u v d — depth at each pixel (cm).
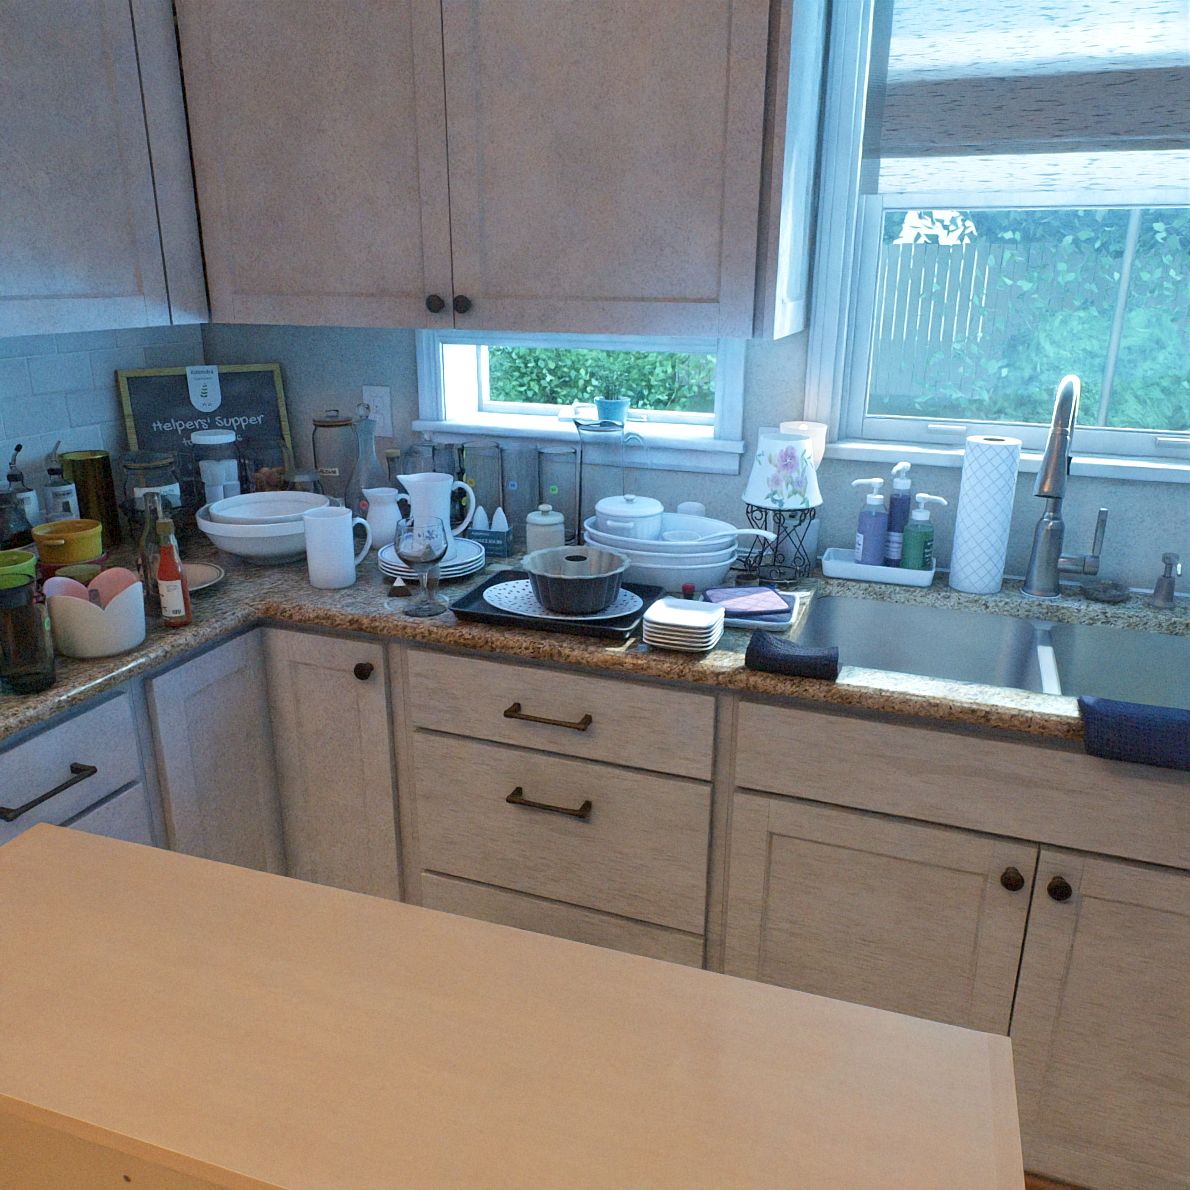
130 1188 73.8
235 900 94.8
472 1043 77.5
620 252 166.5
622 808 162.3
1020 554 188.3
